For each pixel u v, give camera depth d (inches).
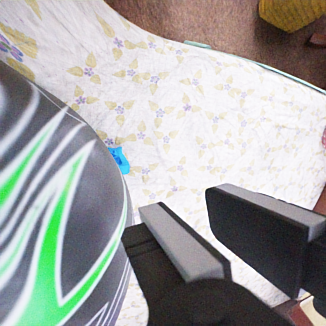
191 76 10.21
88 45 7.67
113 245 4.03
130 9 23.09
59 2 7.36
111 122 9.87
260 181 16.61
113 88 9.03
